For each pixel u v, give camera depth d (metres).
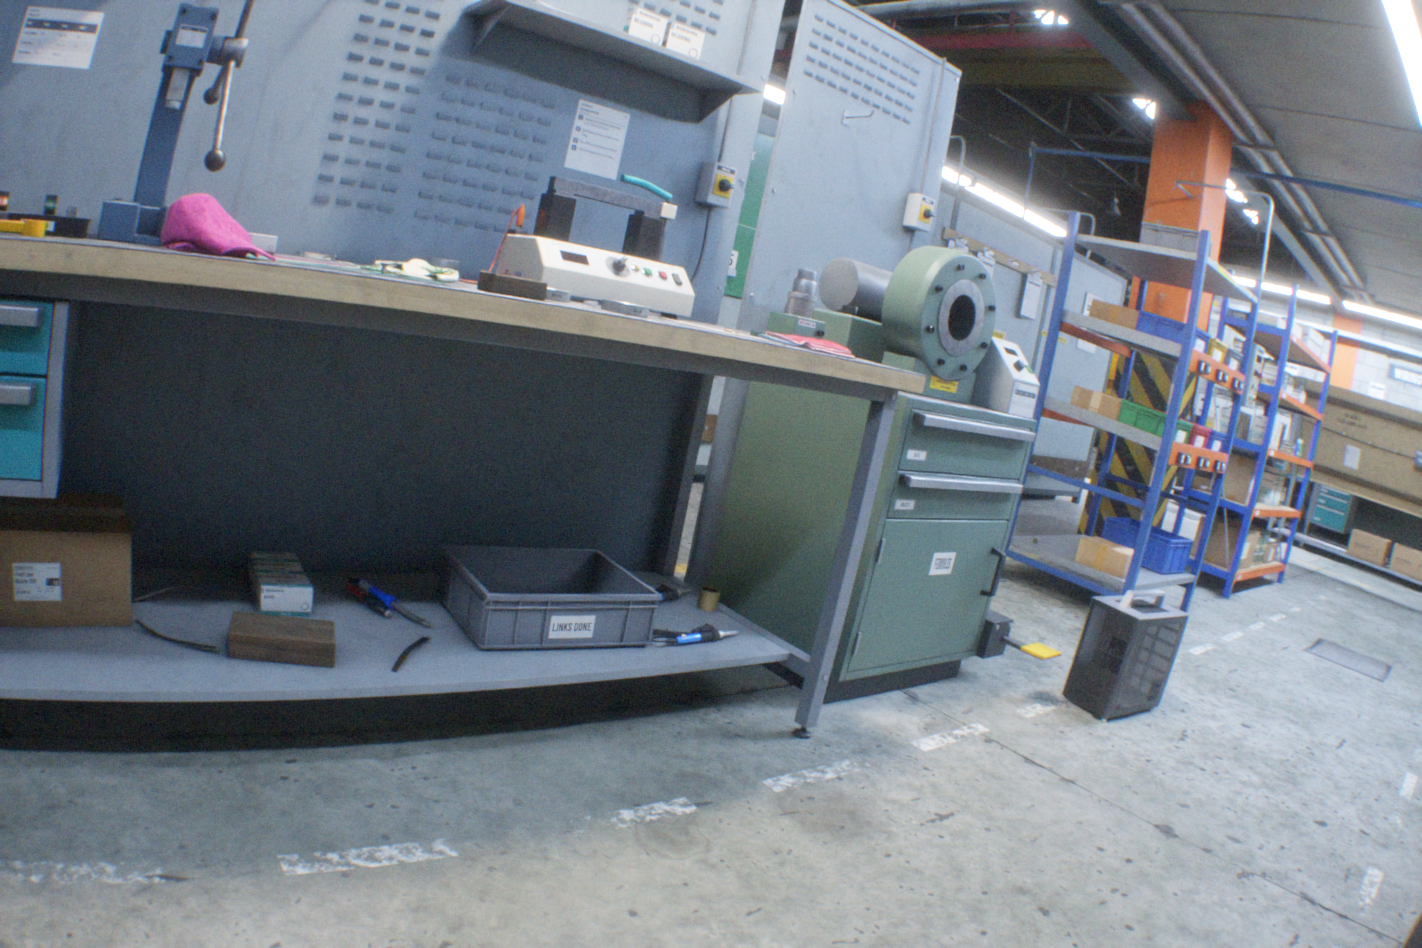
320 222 1.739
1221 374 3.583
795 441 2.399
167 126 1.246
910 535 2.260
